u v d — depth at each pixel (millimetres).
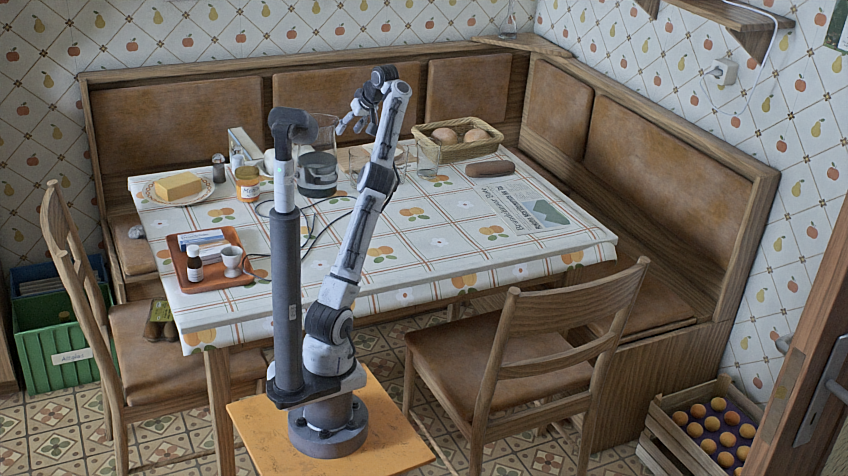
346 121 1832
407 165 2432
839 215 1063
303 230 2068
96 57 2522
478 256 2008
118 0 2467
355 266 1551
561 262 2081
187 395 1991
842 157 2028
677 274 2617
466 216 2189
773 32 2155
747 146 2307
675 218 2544
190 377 1983
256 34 2711
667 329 2370
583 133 2928
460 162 2481
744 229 2261
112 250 2553
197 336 1710
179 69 2596
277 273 1383
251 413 1744
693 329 2394
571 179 3090
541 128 3148
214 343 1724
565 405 2053
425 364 2104
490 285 1996
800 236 2190
